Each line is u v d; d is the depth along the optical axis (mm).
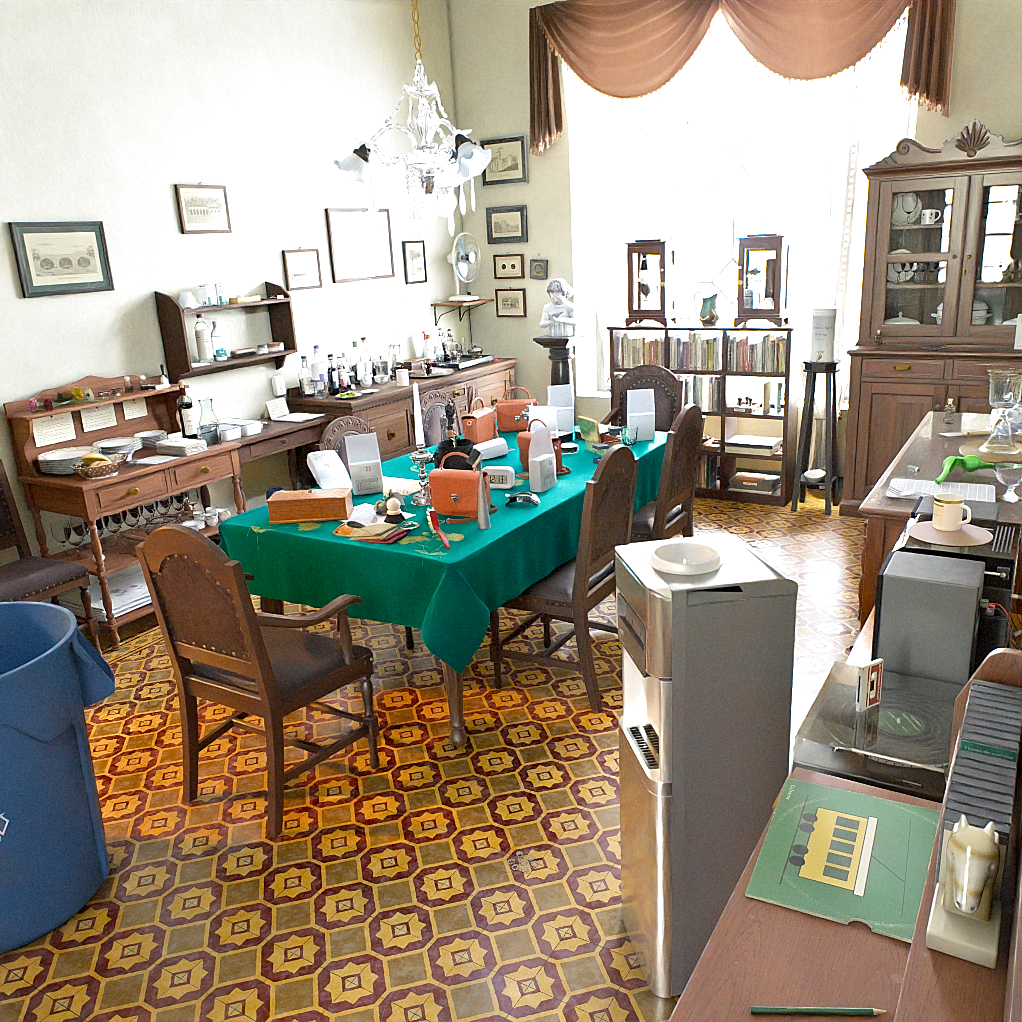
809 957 1179
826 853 1365
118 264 4445
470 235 6632
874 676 1807
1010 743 1169
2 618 2625
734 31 5375
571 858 2581
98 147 4287
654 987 2097
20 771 2252
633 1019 2042
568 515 3482
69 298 4245
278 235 5320
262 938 2341
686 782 1927
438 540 3071
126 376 4440
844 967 1160
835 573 4572
